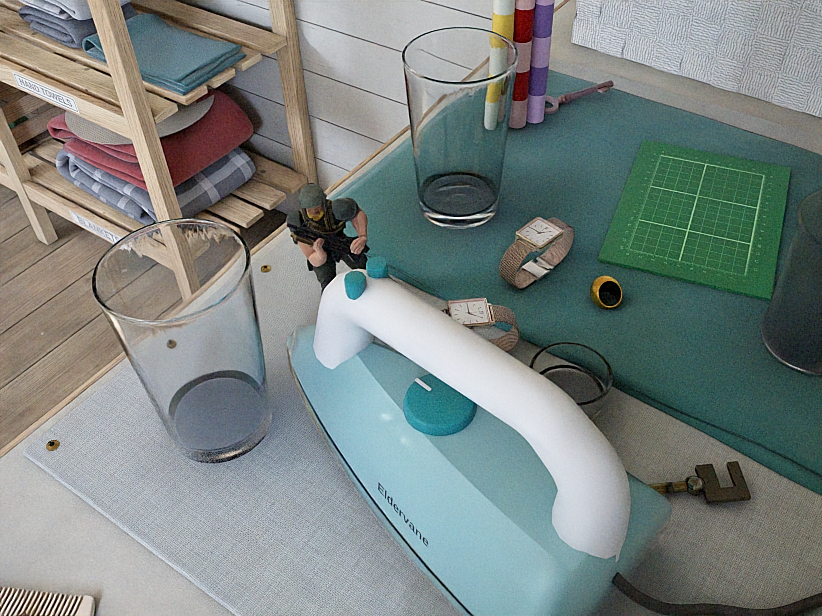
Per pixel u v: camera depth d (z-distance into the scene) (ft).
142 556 1.614
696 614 1.455
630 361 1.898
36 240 7.088
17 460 1.787
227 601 1.526
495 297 2.062
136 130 4.990
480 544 1.366
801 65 2.583
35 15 5.753
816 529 1.594
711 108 2.675
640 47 2.887
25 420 5.689
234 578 1.558
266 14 5.843
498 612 1.370
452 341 1.340
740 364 1.884
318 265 1.834
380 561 1.574
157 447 1.780
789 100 2.673
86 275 6.745
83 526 1.666
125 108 4.910
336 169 6.438
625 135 2.564
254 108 6.587
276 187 7.077
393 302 1.417
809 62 2.563
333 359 1.636
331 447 1.738
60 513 1.689
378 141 5.959
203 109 5.998
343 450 1.681
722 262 2.120
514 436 1.468
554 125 2.617
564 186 2.387
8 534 1.658
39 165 6.744
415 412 1.485
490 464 1.428
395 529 1.596
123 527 1.645
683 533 1.596
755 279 2.071
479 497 1.386
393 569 1.561
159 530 1.636
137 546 1.630
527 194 2.365
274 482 1.708
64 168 6.546
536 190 2.377
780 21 2.544
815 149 2.495
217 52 5.400
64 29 5.611
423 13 5.015
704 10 2.671
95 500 1.690
